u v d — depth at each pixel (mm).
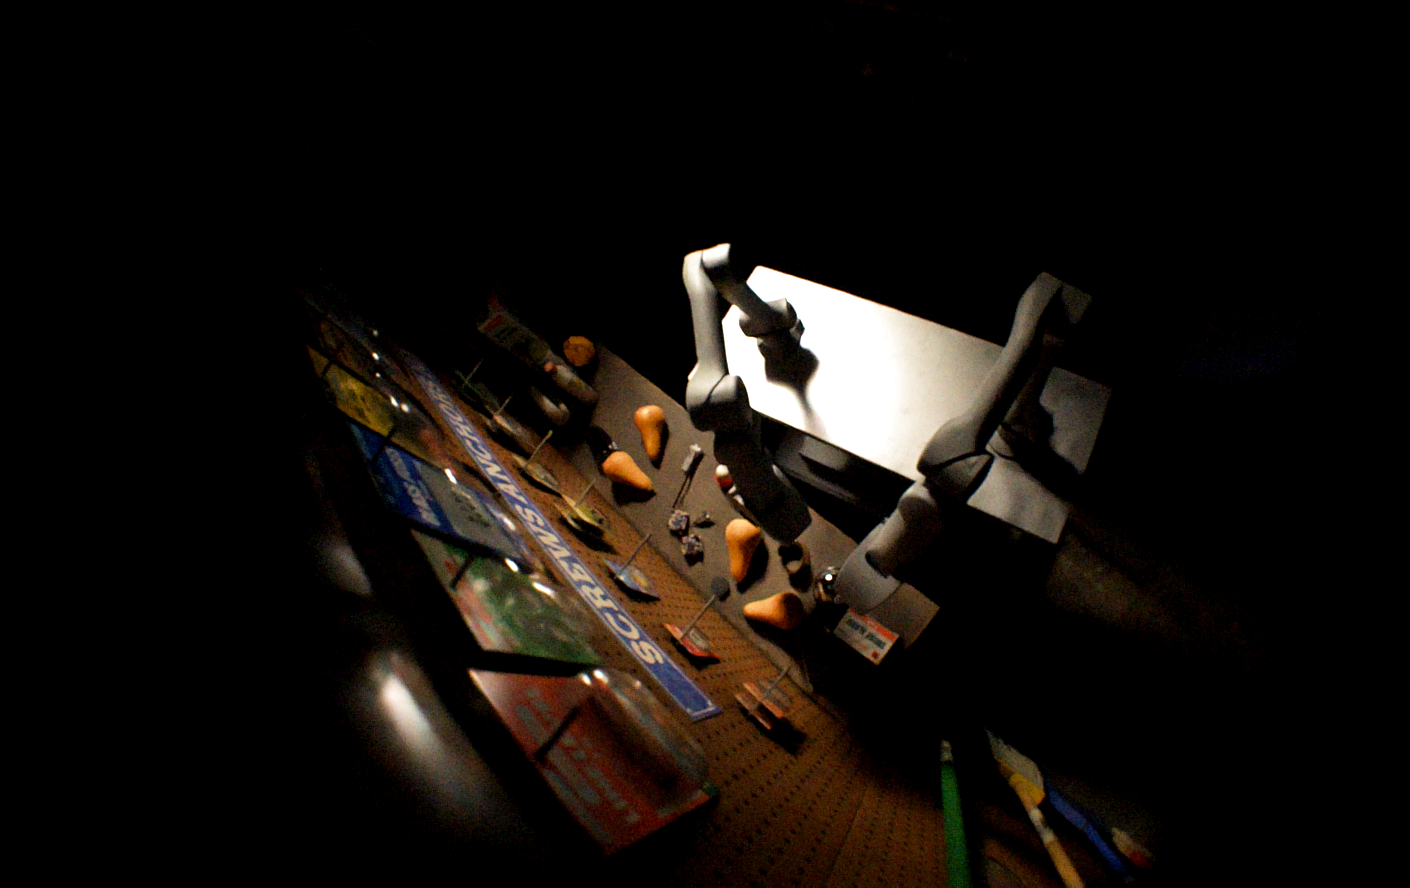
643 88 2137
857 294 2269
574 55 3741
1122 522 1625
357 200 1923
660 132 1954
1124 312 1606
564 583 613
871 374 1132
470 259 1398
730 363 1246
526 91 3585
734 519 1098
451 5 3020
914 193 2126
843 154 2281
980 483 569
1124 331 1614
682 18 2845
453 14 3072
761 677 835
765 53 2638
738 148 2857
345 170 2154
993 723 1520
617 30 3745
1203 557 1488
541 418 1354
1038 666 1545
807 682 934
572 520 821
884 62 1670
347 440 478
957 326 2079
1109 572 1581
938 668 1640
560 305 2787
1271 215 1007
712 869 313
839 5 1501
